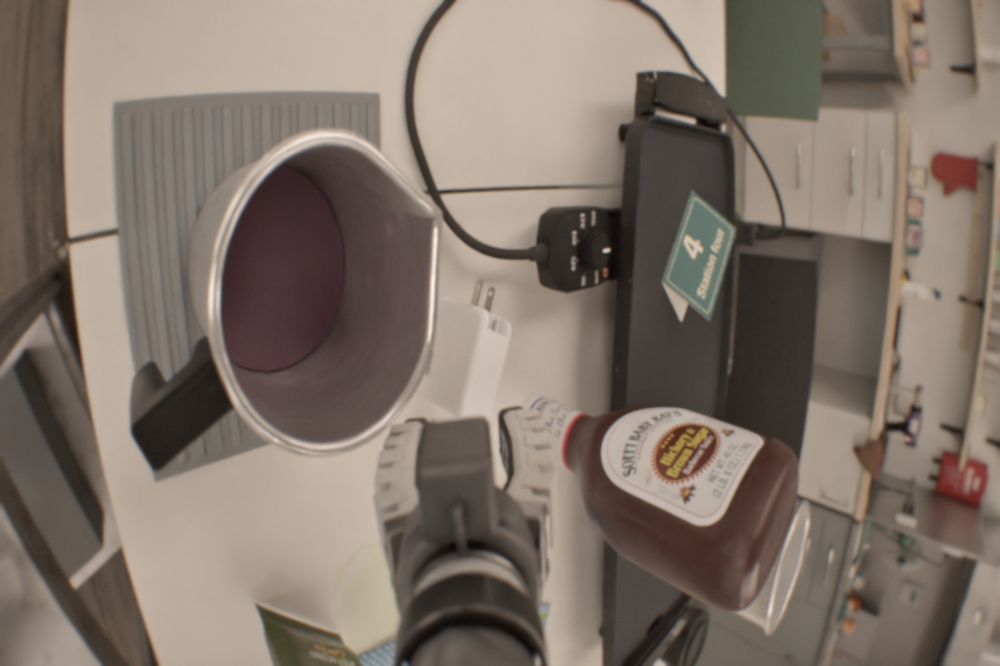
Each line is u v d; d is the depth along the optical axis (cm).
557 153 43.7
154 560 24.3
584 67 44.6
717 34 62.7
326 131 18.0
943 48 181.6
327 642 30.0
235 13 23.8
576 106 44.6
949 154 186.7
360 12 29.2
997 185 159.5
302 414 22.6
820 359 263.9
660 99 43.2
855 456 202.7
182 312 24.0
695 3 57.6
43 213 61.1
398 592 15.2
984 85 167.6
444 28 33.8
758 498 27.8
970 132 179.3
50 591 23.9
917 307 216.4
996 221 162.6
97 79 19.0
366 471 34.6
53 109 59.3
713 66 62.7
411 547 15.0
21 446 46.5
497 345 33.7
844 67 226.9
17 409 45.9
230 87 24.5
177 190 23.0
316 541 32.4
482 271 39.6
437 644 10.8
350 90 29.8
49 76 57.3
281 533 30.4
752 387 112.3
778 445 31.3
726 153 56.3
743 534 26.8
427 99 33.8
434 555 14.8
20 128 54.8
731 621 264.3
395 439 22.7
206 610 26.9
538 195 42.8
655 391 51.4
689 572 28.6
